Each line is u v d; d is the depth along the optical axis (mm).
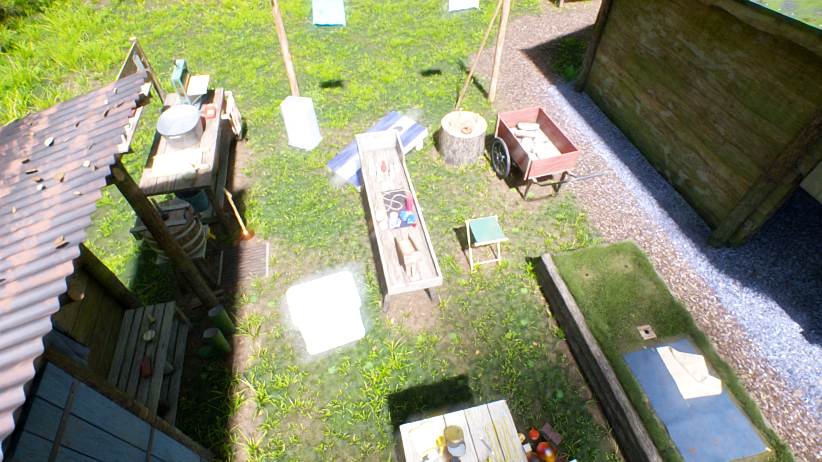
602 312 3502
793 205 4898
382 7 8580
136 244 4365
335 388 3435
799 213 4819
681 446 2841
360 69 6893
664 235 4566
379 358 3607
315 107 6103
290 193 4944
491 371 3542
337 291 3279
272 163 5301
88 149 1965
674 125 4859
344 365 3564
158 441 2327
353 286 3314
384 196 4044
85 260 2947
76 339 2613
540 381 3489
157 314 3380
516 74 6836
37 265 1528
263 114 5964
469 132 5012
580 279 3742
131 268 4206
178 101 4646
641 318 3485
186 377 3481
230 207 4781
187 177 3990
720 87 4214
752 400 3018
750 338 3767
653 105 5125
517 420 3282
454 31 7825
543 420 3284
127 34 7658
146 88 4293
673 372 3181
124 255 4284
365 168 4319
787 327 3854
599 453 3132
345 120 5892
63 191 1817
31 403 1536
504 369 3555
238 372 3514
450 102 6266
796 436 3225
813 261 4351
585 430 3238
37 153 2080
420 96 6368
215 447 3135
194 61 6982
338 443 3161
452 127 5111
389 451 3127
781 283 4164
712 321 3875
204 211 4434
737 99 4060
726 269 4276
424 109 6135
